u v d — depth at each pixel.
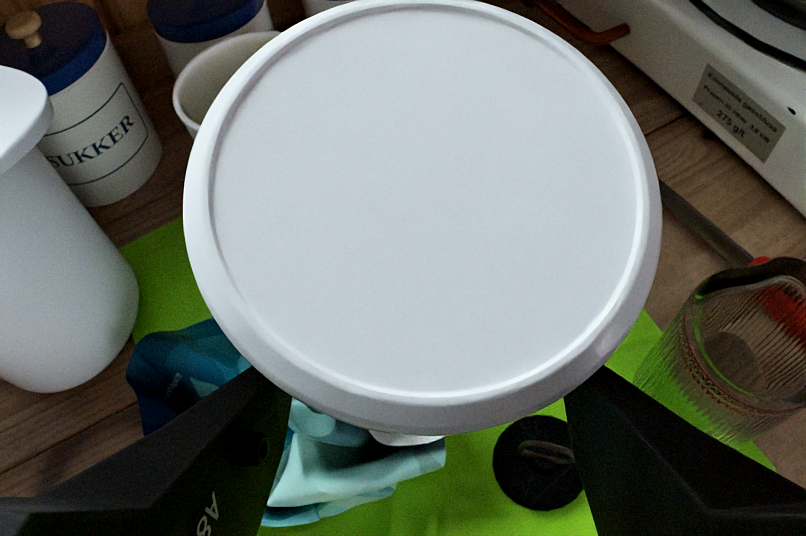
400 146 0.105
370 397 0.091
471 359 0.094
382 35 0.112
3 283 0.249
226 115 0.104
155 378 0.322
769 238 0.376
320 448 0.285
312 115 0.106
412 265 0.098
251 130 0.105
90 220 0.314
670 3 0.389
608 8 0.437
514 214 0.102
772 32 0.371
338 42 0.111
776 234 0.378
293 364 0.092
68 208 0.286
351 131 0.105
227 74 0.349
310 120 0.106
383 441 0.264
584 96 0.110
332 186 0.102
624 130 0.107
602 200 0.103
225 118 0.104
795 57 0.348
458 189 0.103
